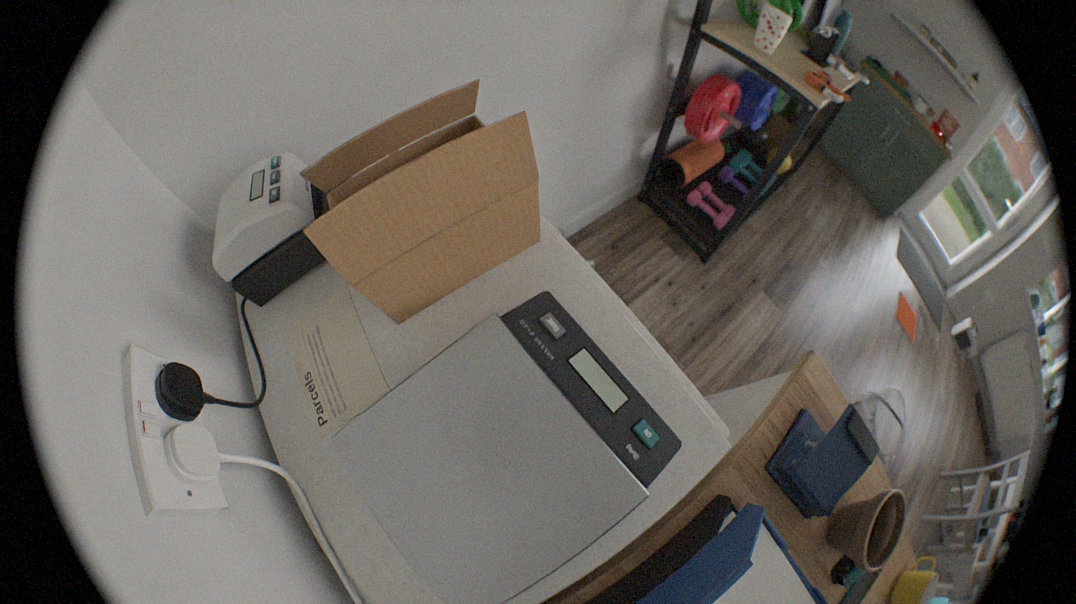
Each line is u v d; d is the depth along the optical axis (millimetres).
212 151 269
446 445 242
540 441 243
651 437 253
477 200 243
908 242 1327
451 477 232
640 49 666
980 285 754
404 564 228
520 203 277
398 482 229
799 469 257
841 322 1128
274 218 253
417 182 205
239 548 139
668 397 288
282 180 268
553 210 1093
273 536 191
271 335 316
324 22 258
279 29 218
